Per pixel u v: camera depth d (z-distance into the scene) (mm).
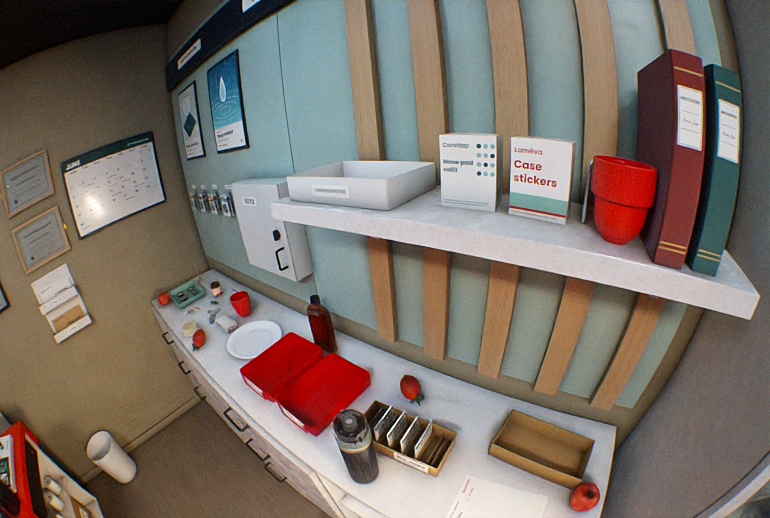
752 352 158
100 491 909
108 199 1137
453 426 696
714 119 140
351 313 983
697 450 210
